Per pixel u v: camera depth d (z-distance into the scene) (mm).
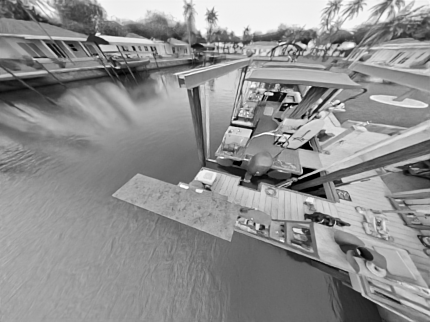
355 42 45750
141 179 823
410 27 33495
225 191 2471
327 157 3315
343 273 1770
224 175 2781
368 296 1420
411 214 2111
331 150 3552
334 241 891
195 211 669
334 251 847
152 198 721
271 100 6730
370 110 5350
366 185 2642
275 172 3278
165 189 769
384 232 1819
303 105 3219
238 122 3416
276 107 6125
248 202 2302
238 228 1965
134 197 724
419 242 1864
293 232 1242
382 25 14707
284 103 4501
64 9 26206
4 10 24286
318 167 3025
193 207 685
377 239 1884
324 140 3766
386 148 2808
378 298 1407
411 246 1823
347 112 5441
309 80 2217
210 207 687
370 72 2592
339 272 1817
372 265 771
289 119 3773
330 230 945
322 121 2555
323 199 2333
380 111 5170
